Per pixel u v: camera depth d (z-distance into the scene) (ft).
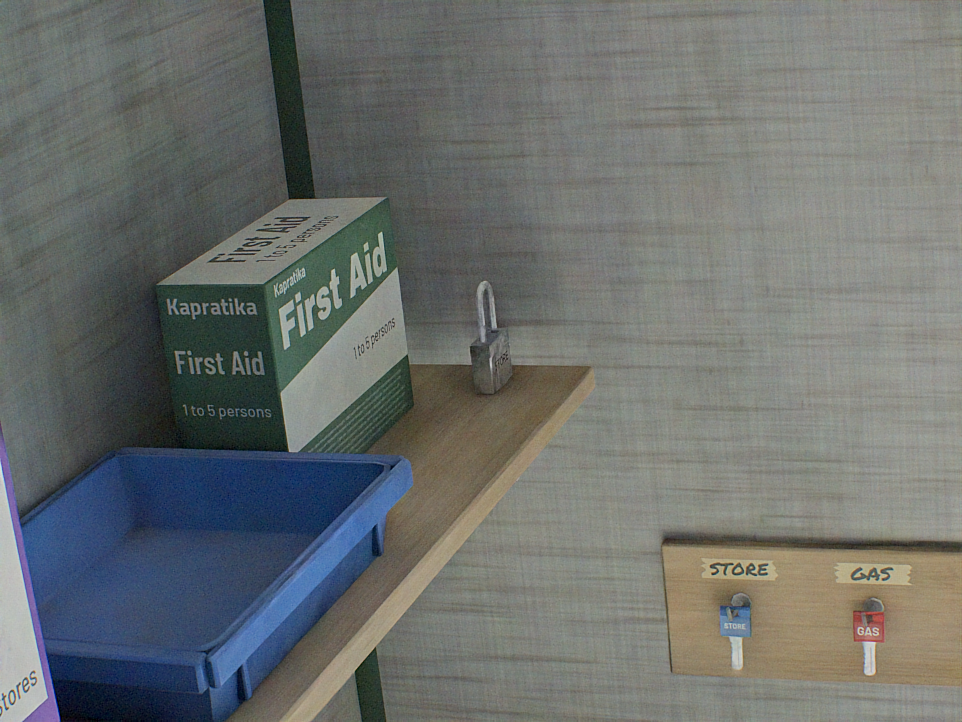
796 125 4.765
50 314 4.219
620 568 5.295
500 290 5.153
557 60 4.907
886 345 4.866
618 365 5.113
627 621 5.339
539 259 5.091
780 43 4.714
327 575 3.783
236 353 4.188
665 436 5.134
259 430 4.229
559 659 5.443
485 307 5.182
